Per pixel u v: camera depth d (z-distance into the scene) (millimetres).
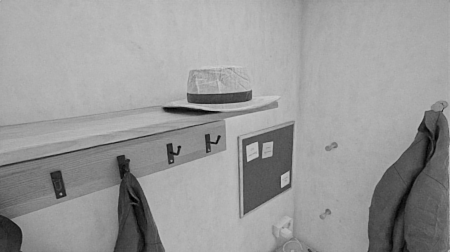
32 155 320
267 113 1060
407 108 853
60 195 563
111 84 615
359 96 972
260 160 1063
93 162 601
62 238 604
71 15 535
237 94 541
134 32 629
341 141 1070
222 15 806
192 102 579
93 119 515
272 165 1132
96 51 579
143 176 720
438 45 764
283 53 1060
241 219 1074
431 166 738
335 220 1174
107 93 612
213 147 859
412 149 791
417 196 759
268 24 963
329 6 1000
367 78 936
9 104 495
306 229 1334
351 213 1099
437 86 782
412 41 809
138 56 647
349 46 966
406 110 857
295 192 1347
